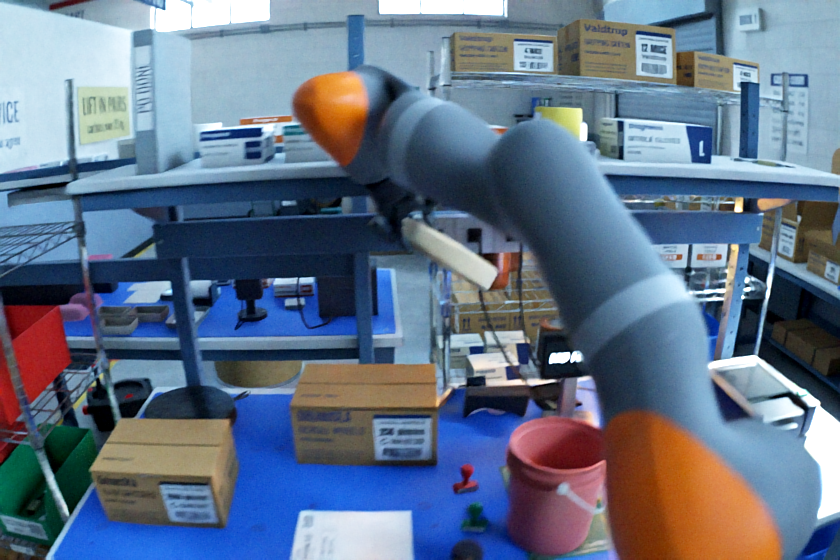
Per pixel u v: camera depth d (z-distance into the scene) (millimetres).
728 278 1538
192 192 1056
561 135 577
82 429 1488
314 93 834
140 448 979
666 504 387
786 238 2935
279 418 1356
